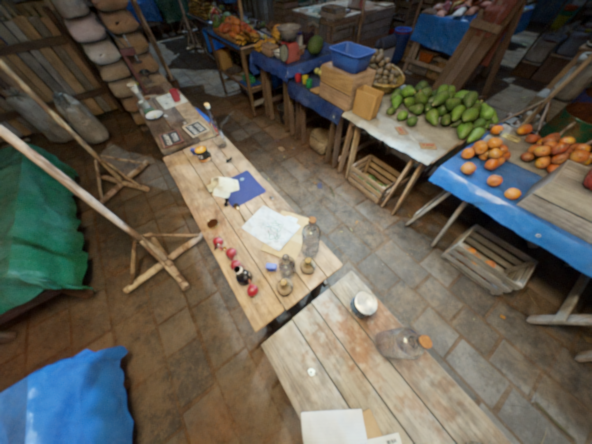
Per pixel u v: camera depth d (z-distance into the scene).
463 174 1.336
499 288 1.542
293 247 1.078
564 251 1.070
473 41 2.164
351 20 3.854
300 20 4.280
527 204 1.138
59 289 1.483
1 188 1.583
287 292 0.910
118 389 1.152
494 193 1.235
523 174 1.318
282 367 0.763
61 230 1.628
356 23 3.865
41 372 0.901
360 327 0.830
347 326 0.833
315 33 4.139
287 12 5.537
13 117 2.908
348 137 2.029
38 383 0.874
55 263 1.417
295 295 0.940
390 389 0.716
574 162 1.084
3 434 0.768
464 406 0.684
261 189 1.334
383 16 4.214
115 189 2.358
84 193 1.178
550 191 1.037
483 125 1.531
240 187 1.351
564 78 2.627
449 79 2.444
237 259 1.055
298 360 0.774
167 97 2.133
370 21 4.112
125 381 1.333
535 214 1.134
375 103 1.621
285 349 0.795
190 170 1.470
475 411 0.676
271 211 1.227
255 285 0.933
